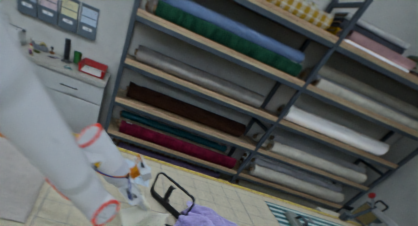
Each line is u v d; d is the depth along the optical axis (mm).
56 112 280
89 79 2082
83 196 419
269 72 2009
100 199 464
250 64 1975
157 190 1095
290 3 1716
